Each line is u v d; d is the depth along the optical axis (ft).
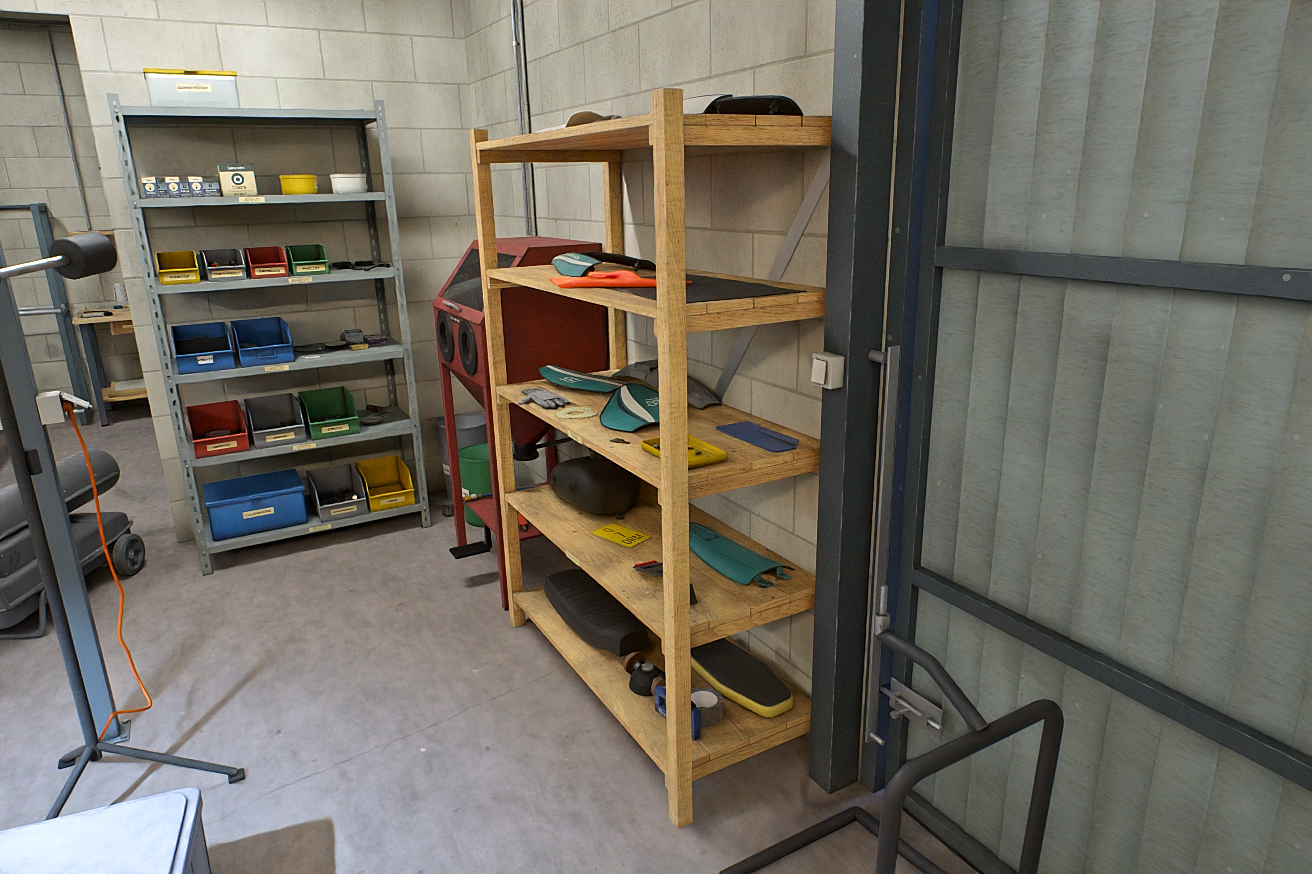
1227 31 4.010
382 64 12.308
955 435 5.880
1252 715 4.428
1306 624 4.132
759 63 6.793
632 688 7.762
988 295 5.447
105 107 10.818
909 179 5.628
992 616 5.712
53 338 19.602
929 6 5.333
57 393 7.187
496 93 11.995
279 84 11.720
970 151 5.387
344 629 9.925
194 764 7.244
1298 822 4.315
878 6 5.356
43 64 18.321
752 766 7.428
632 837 6.656
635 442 6.923
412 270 13.237
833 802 6.975
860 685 6.911
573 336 9.815
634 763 7.505
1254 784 4.478
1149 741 4.970
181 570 11.595
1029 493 5.421
